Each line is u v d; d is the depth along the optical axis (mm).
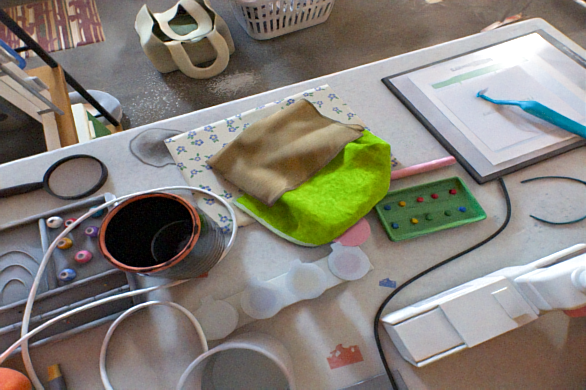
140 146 358
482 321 231
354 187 298
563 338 258
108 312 273
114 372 257
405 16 1538
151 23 1236
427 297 276
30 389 237
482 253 292
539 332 261
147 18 1255
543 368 249
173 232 297
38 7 1655
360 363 254
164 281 289
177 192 330
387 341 261
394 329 235
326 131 343
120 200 316
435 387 246
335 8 1583
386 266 289
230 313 256
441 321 235
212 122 371
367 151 304
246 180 319
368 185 298
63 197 323
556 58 392
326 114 370
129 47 1498
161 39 1300
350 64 1403
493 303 236
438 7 1561
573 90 366
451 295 246
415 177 330
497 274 262
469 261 289
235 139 340
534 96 364
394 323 236
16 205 329
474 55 399
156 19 1291
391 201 313
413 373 250
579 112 352
